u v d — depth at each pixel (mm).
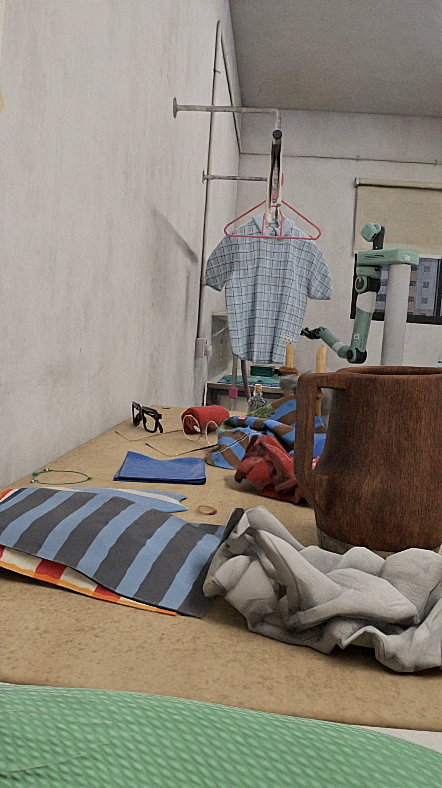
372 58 3145
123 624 366
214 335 3060
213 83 2322
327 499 482
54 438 847
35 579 422
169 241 1645
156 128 1360
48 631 349
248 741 156
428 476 457
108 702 168
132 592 400
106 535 433
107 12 921
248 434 860
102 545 425
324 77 3433
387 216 3954
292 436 858
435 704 298
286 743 155
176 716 162
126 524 455
